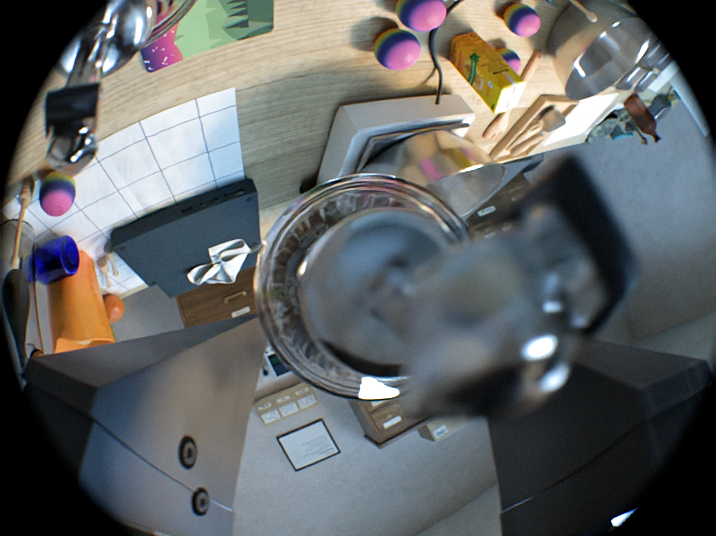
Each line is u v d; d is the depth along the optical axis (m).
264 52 0.268
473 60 0.337
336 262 0.058
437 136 0.405
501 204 2.383
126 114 0.237
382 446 1.621
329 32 0.278
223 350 0.083
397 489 1.868
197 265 0.545
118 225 0.373
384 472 1.900
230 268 0.581
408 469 1.936
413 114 0.418
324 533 1.647
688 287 1.987
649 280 2.470
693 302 1.941
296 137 0.428
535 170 3.147
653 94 0.869
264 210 0.574
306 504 1.713
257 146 0.405
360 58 0.334
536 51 0.422
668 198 2.013
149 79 0.219
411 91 0.436
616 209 2.659
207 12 0.187
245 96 0.313
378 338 0.057
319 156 0.499
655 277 2.386
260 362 0.115
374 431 1.664
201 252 0.514
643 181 2.234
